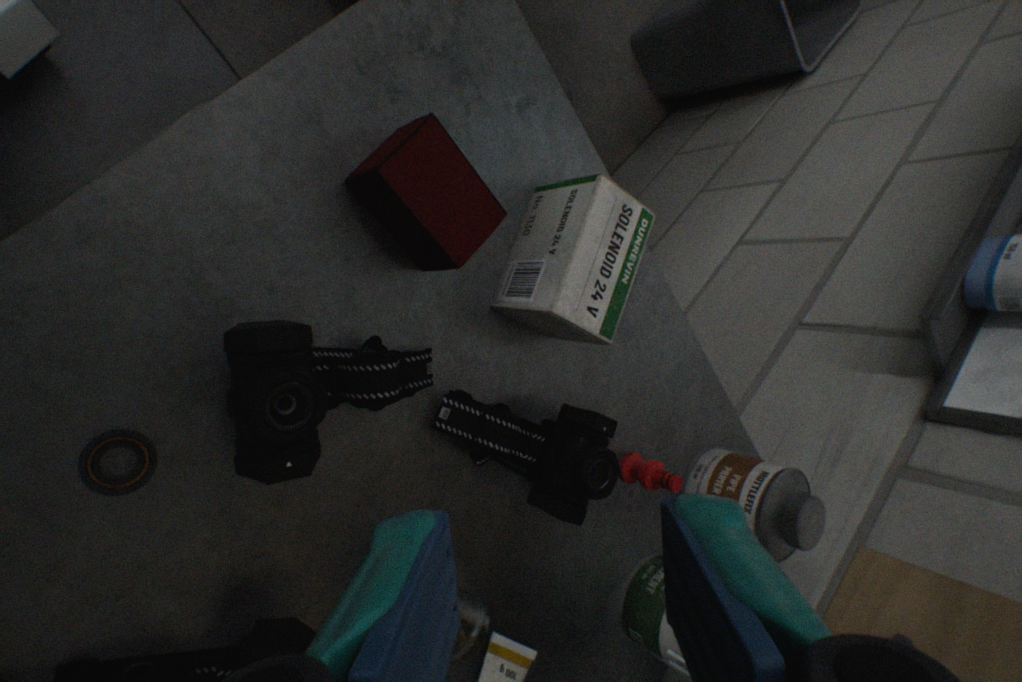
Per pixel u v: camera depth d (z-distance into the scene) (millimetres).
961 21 1237
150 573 317
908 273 794
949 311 634
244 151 326
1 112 942
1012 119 915
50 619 293
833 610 415
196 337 320
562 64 1571
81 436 294
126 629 312
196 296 319
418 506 407
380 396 350
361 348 358
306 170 346
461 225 349
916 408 644
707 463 563
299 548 362
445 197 342
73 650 300
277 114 334
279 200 339
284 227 342
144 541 314
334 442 369
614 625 531
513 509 454
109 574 306
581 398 485
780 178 1169
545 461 431
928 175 923
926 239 823
